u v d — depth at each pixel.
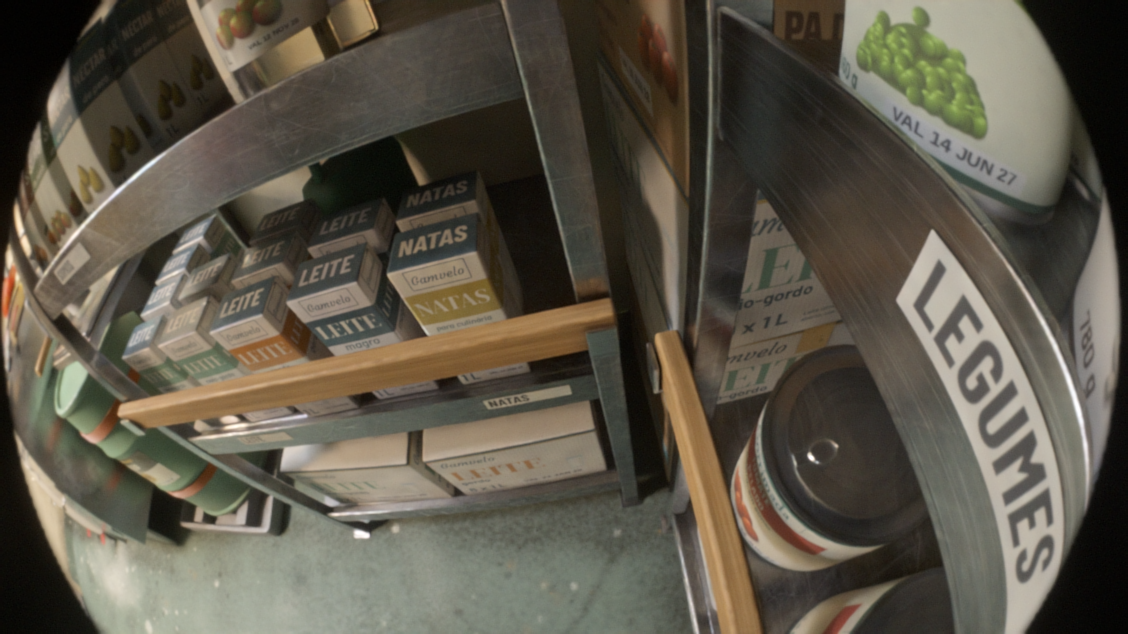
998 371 0.052
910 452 0.085
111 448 0.640
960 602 0.055
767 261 0.389
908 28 0.073
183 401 0.395
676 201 0.373
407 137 0.685
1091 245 0.065
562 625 0.784
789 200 0.128
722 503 0.253
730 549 0.234
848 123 0.086
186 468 0.821
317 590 0.885
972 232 0.055
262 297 0.396
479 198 0.430
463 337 0.372
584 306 0.369
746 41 0.122
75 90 0.146
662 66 0.292
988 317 0.054
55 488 0.541
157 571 0.918
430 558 0.914
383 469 0.702
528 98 0.234
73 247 0.227
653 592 0.795
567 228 0.313
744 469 0.332
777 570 0.339
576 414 0.688
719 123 0.170
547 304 0.583
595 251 0.334
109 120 0.214
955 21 0.058
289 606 0.859
